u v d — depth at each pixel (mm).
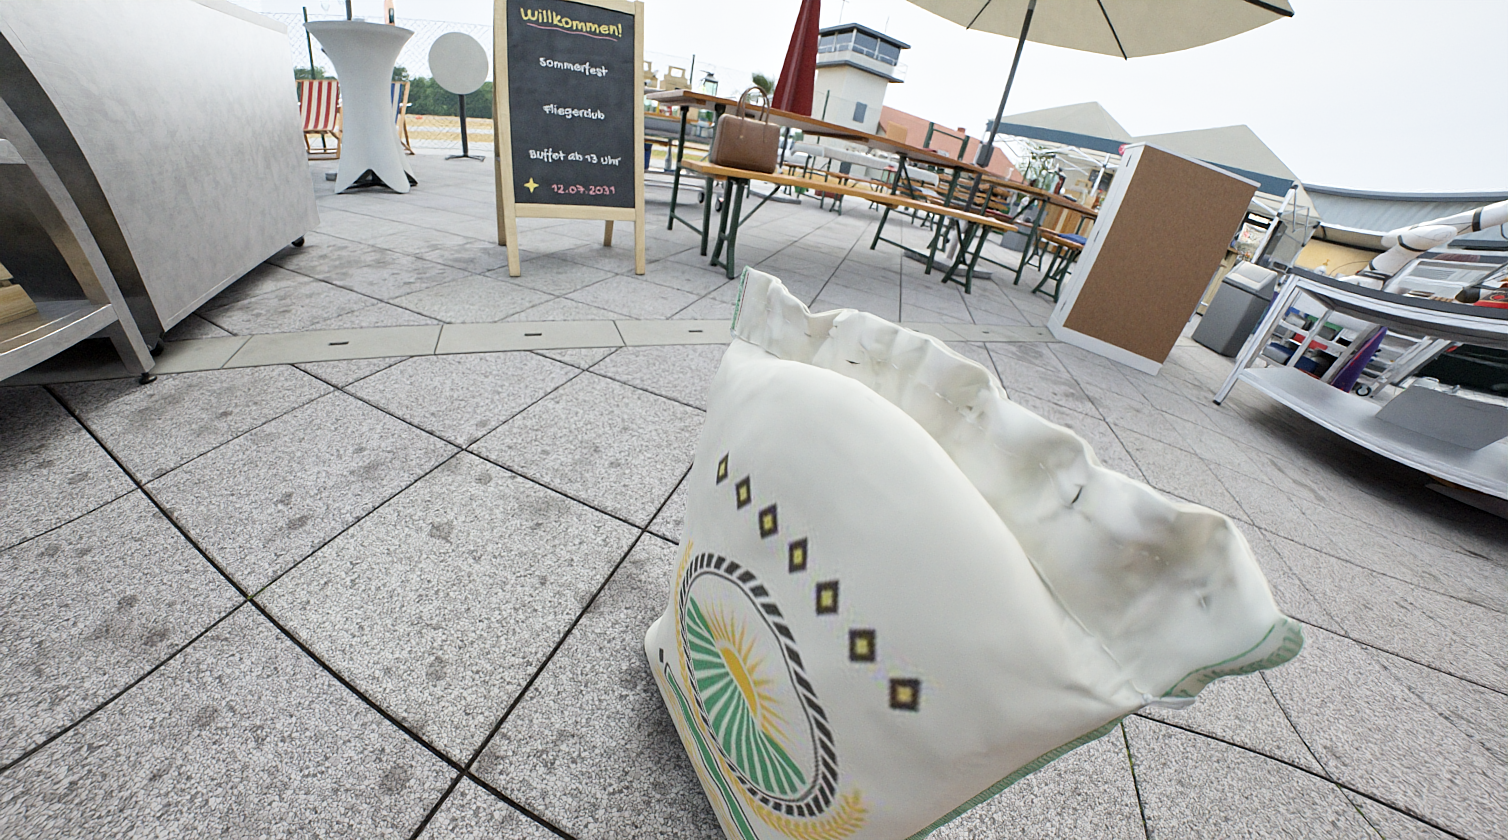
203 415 756
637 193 1774
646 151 3513
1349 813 425
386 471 734
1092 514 142
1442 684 619
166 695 378
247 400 820
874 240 3493
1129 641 138
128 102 700
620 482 811
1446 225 1551
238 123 1083
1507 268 1460
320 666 458
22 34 544
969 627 160
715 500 300
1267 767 464
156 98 767
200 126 918
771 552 252
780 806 284
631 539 705
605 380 1108
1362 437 1354
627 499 778
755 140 1796
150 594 460
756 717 282
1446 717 564
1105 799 438
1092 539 143
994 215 4045
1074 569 149
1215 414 1777
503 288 1546
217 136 992
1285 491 1236
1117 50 2922
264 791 341
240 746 365
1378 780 463
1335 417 1456
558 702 484
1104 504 138
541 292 1562
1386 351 4425
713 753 367
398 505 678
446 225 2234
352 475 711
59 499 530
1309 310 2538
